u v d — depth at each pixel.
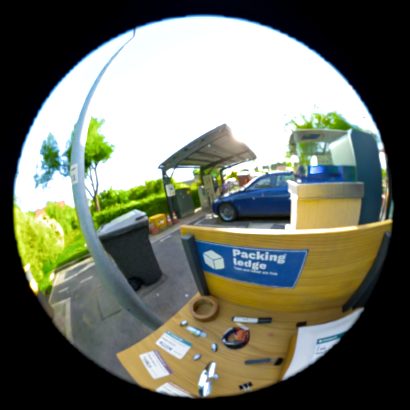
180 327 0.218
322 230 0.122
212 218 4.343
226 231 0.244
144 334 0.503
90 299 0.689
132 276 1.171
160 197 5.357
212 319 0.240
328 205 0.276
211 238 0.275
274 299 0.200
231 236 0.238
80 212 0.294
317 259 0.125
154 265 1.477
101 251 0.372
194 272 0.317
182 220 4.858
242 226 3.034
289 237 0.162
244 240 0.221
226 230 0.248
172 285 1.364
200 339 0.168
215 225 3.554
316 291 0.118
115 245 1.048
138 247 1.267
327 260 0.107
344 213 0.213
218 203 3.634
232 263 0.256
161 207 5.296
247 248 0.221
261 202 2.801
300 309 0.144
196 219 4.620
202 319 0.229
